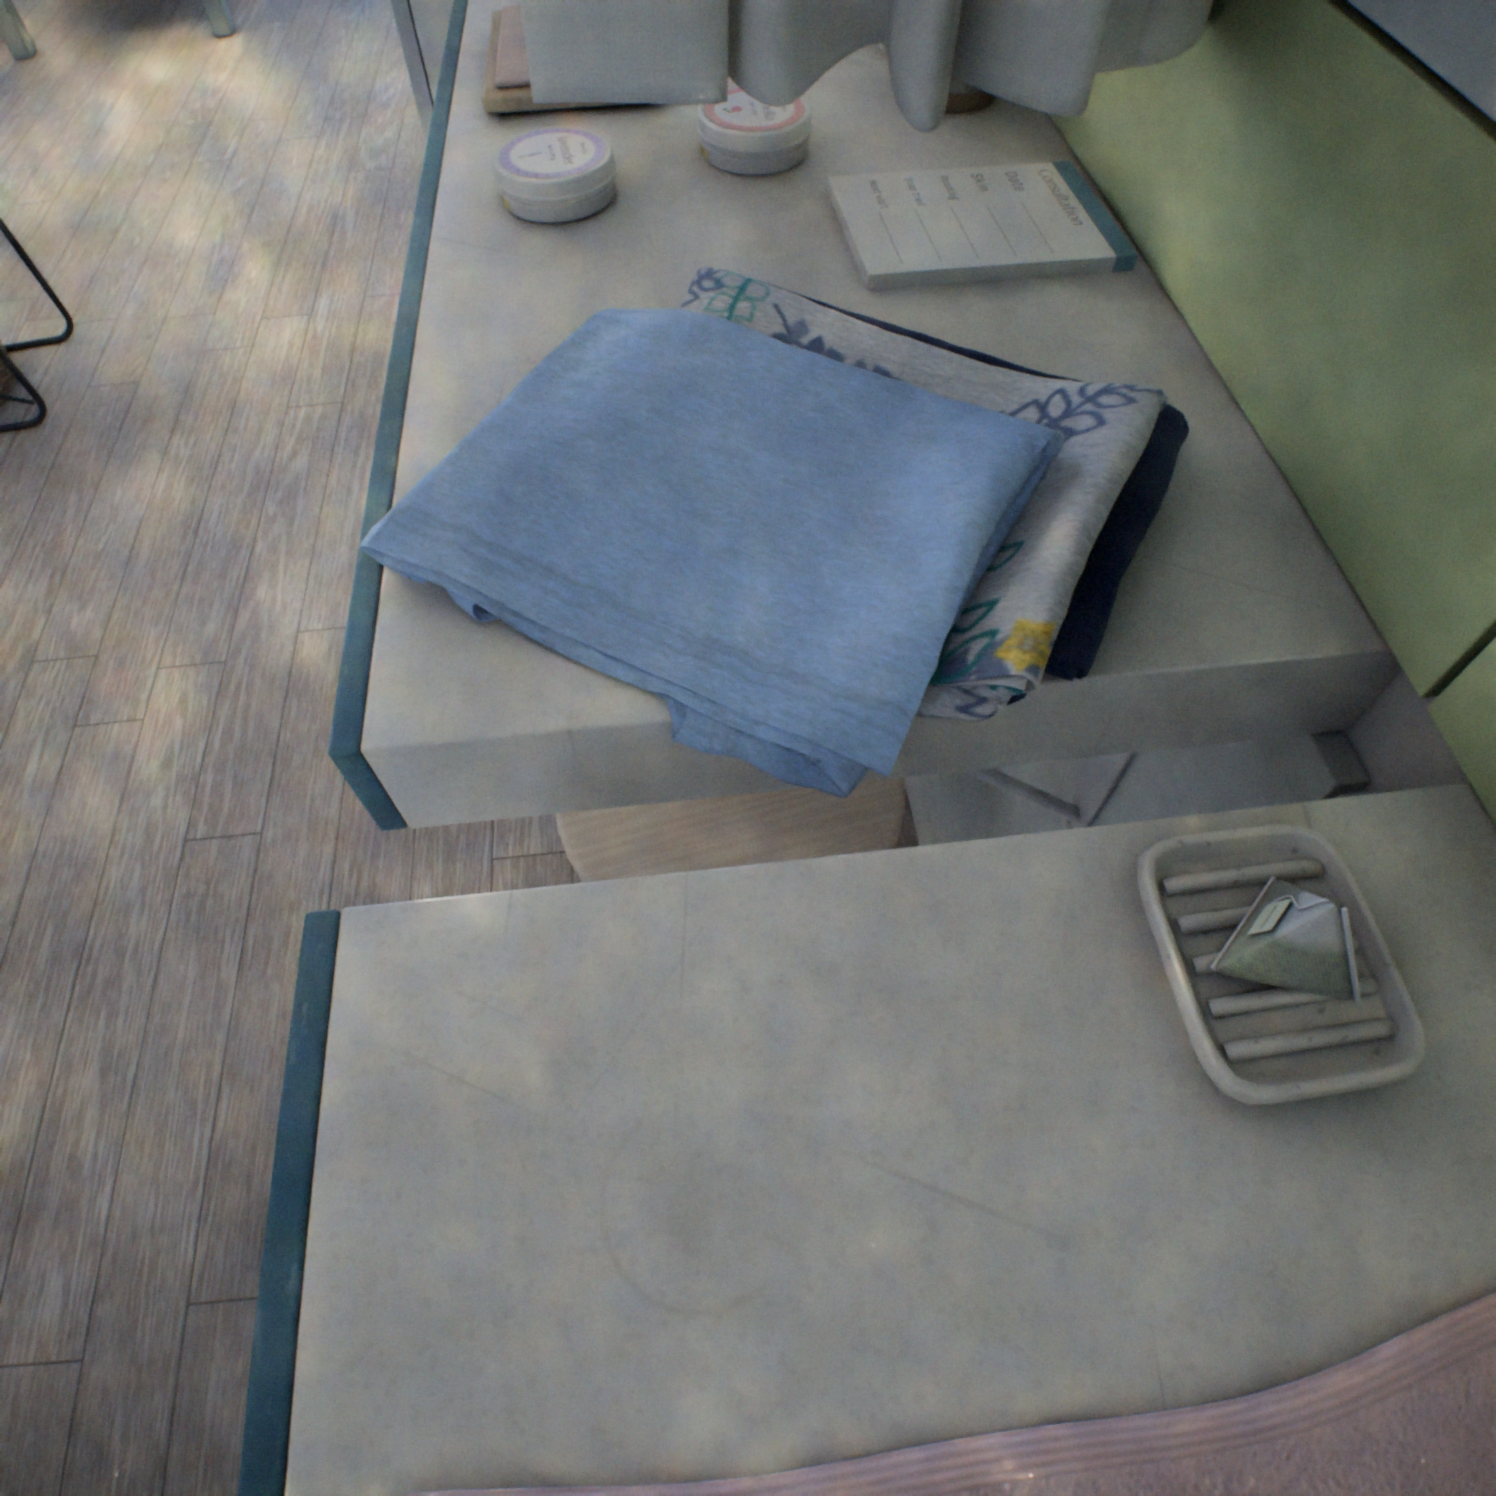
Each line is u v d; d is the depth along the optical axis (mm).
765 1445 227
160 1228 1006
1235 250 428
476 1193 258
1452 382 315
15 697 1400
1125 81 504
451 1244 251
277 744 1352
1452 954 295
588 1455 225
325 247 2078
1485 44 282
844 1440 227
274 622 1477
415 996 289
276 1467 223
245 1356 941
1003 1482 218
